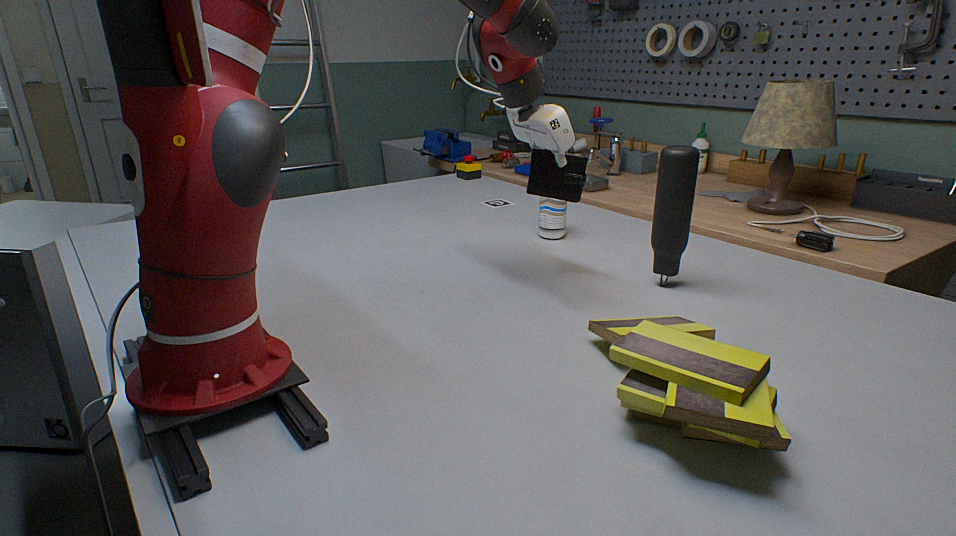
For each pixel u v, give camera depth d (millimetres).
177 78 717
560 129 1094
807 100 1592
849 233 1533
